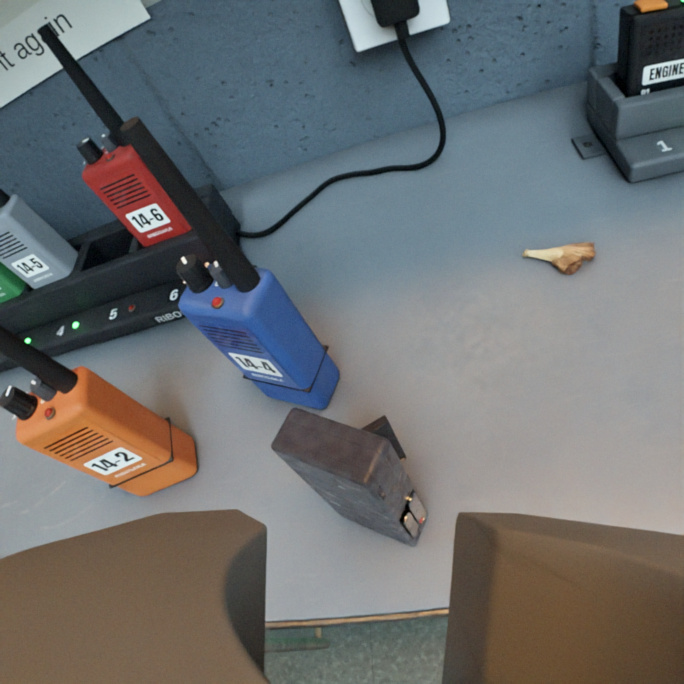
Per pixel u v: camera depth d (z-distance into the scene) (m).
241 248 0.485
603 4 0.388
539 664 0.053
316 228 0.462
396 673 0.989
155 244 0.426
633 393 0.284
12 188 0.526
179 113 0.471
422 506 0.262
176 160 0.519
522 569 0.058
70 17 0.373
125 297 0.470
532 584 0.056
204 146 0.506
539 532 0.059
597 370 0.300
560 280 0.344
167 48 0.413
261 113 0.479
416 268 0.395
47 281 0.462
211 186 0.446
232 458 0.358
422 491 0.299
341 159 0.509
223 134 0.496
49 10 0.364
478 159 0.439
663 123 0.347
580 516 0.260
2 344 0.227
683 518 0.239
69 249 0.462
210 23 0.398
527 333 0.331
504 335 0.336
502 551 0.062
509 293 0.353
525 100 0.464
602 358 0.303
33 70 0.408
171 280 0.453
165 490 0.363
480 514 0.081
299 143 0.512
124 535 0.053
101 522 0.367
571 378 0.304
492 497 0.283
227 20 0.397
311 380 0.321
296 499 0.324
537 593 0.055
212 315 0.265
